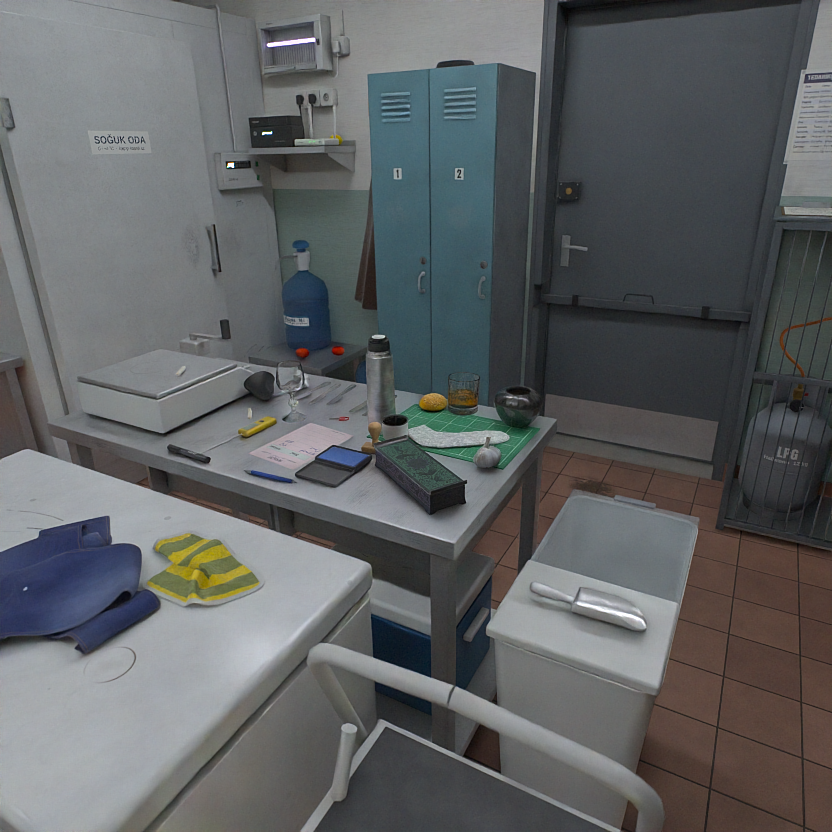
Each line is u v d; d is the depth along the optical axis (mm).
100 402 1640
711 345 2944
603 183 2924
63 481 1353
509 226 2790
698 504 2808
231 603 976
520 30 2725
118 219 2742
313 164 3468
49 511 1240
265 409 1709
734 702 1811
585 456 3261
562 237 3098
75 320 2648
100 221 2670
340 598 995
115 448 1538
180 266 3077
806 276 2533
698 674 1909
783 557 2438
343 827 808
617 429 3315
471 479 1326
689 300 2922
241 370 1756
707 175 2710
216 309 3331
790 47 2426
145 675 845
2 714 790
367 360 1478
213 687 824
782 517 2601
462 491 1225
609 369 3222
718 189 2708
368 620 1090
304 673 936
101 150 2619
